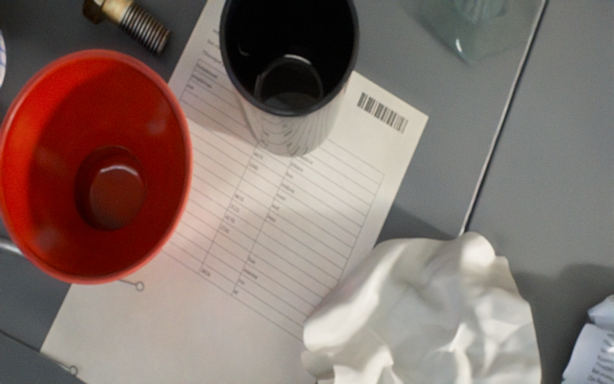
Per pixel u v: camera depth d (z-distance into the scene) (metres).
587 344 0.662
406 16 0.725
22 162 0.623
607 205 0.701
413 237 0.695
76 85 0.632
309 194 0.699
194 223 0.695
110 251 0.625
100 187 0.690
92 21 0.703
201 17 0.722
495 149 0.708
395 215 0.698
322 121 0.628
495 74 0.718
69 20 0.721
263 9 0.653
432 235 0.696
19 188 0.618
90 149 0.661
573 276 0.692
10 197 0.610
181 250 0.691
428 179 0.703
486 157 0.707
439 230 0.696
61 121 0.640
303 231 0.695
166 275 0.688
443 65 0.719
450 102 0.714
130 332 0.680
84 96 0.638
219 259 0.690
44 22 0.720
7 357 0.676
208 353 0.678
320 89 0.706
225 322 0.682
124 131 0.655
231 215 0.696
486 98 0.714
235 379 0.675
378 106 0.712
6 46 0.716
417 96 0.714
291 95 0.705
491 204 0.700
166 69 0.715
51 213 0.634
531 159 0.707
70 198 0.653
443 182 0.703
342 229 0.695
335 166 0.703
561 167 0.706
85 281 0.593
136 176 0.692
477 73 0.718
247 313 0.684
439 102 0.713
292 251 0.692
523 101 0.714
